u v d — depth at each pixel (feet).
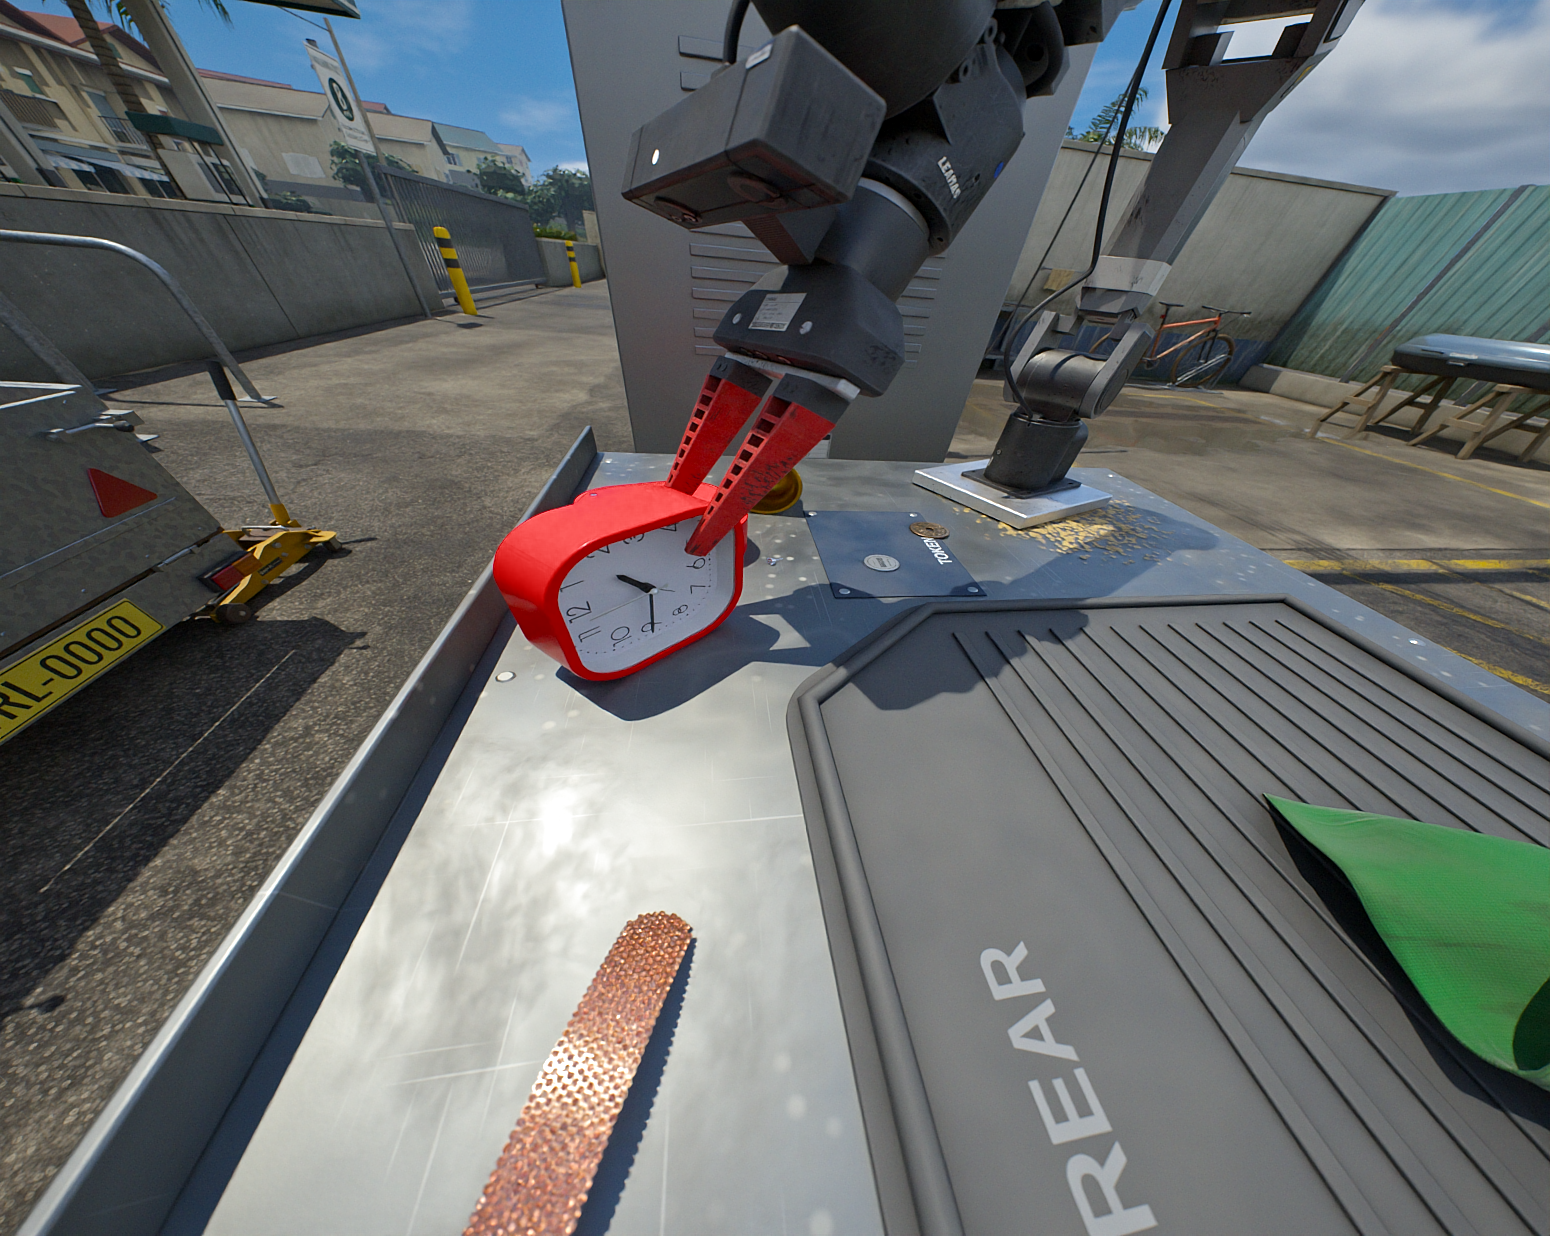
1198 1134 0.438
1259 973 0.542
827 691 0.833
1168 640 1.070
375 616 4.188
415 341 14.343
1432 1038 0.511
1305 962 0.556
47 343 7.742
